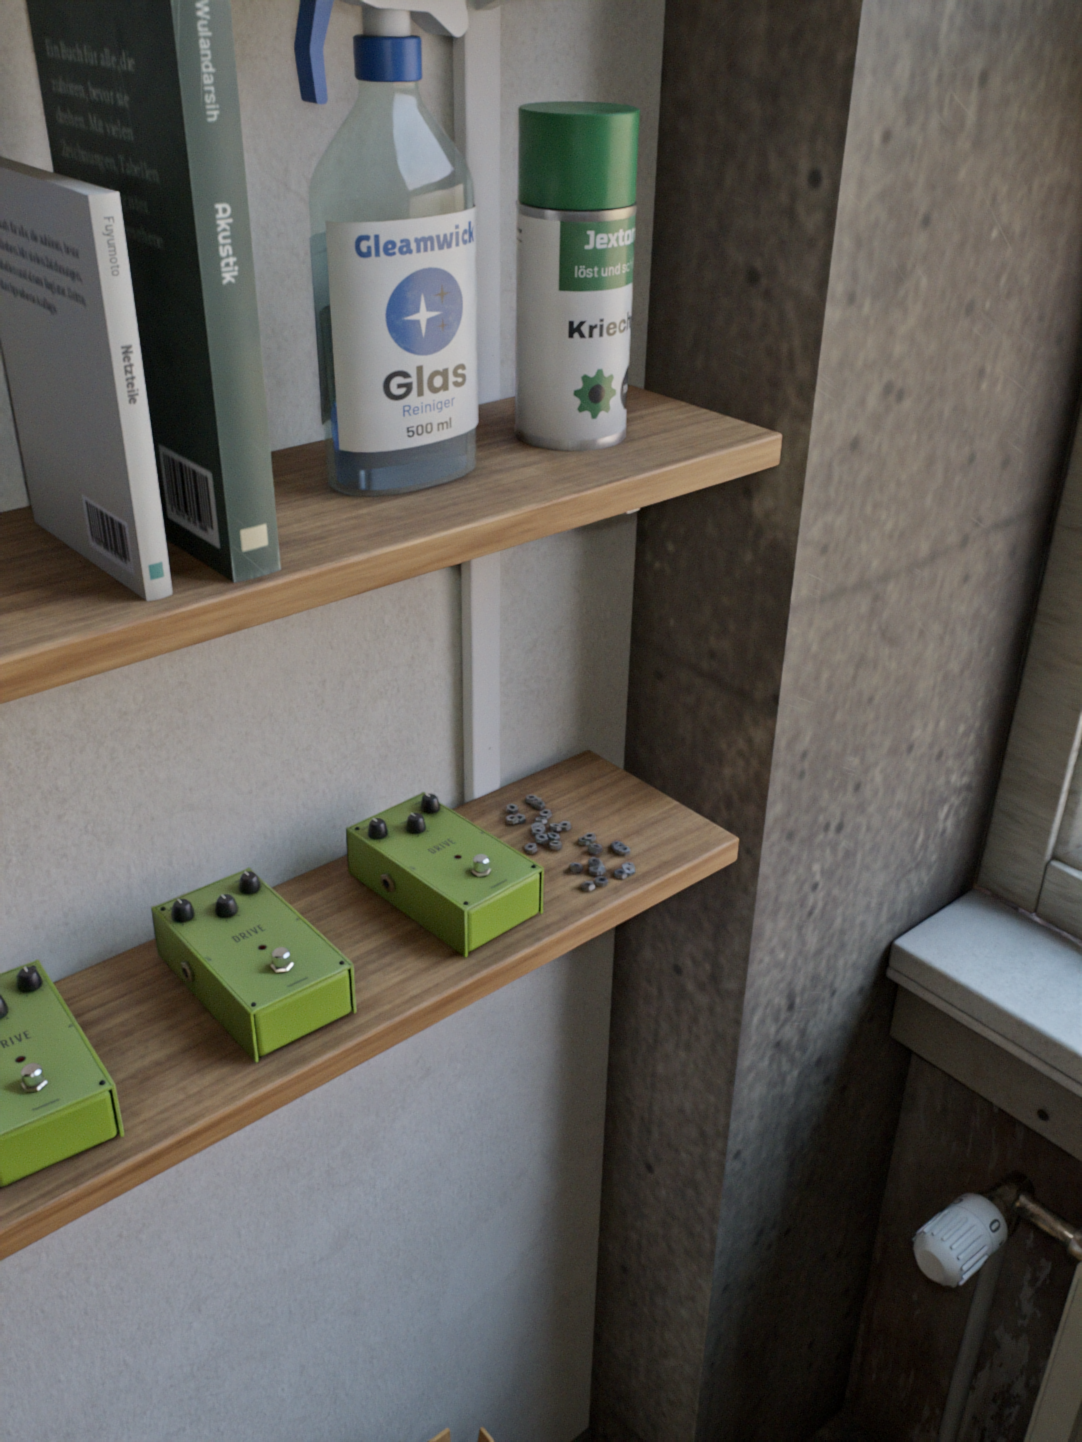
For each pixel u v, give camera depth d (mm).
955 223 879
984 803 1250
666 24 853
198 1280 1029
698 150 864
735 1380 1398
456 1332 1297
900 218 841
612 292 743
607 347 756
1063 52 883
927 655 1075
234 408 578
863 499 934
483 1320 1321
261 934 797
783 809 1024
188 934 796
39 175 549
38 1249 912
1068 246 977
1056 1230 1170
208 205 537
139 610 587
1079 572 1117
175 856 858
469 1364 1336
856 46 758
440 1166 1175
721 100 839
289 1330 1126
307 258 756
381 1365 1235
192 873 872
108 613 584
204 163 529
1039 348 1005
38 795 778
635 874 919
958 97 832
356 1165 1099
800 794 1032
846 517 929
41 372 603
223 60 519
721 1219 1230
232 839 883
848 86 770
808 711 994
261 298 747
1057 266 977
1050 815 1213
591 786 1013
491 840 884
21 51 623
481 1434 1219
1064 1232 1166
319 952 784
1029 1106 1201
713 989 1126
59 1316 949
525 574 963
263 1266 1072
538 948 855
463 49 755
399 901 874
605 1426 1529
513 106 805
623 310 755
